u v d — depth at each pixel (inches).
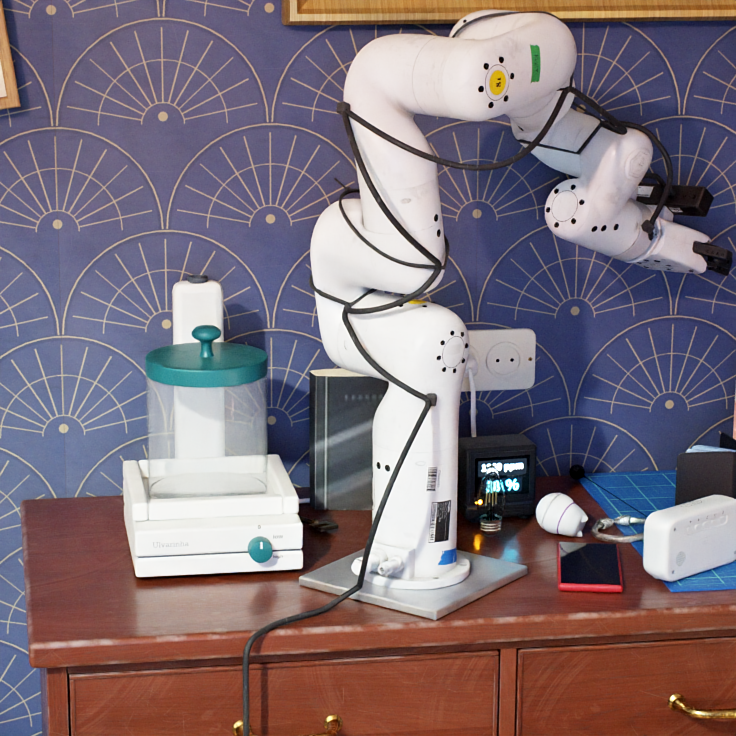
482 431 113.31
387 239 91.87
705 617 94.82
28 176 106.31
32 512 107.15
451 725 95.10
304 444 111.93
